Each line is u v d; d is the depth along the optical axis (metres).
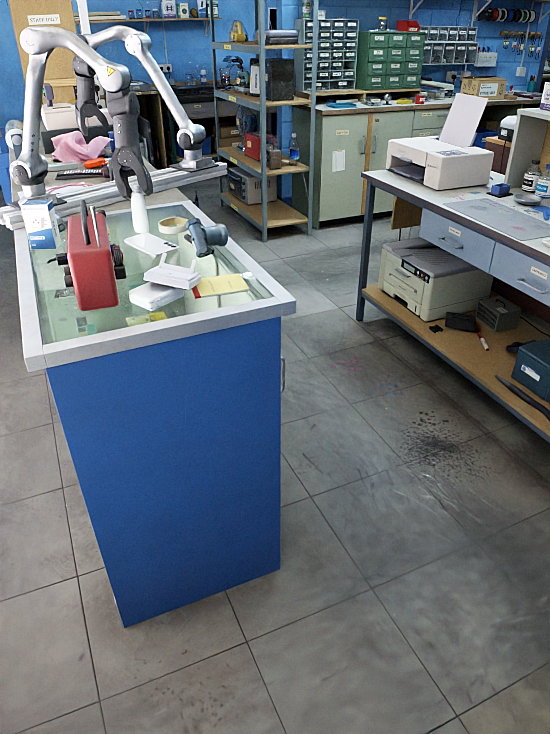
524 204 2.106
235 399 1.219
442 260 2.570
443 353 2.328
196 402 1.177
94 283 1.065
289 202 4.472
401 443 2.121
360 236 4.060
